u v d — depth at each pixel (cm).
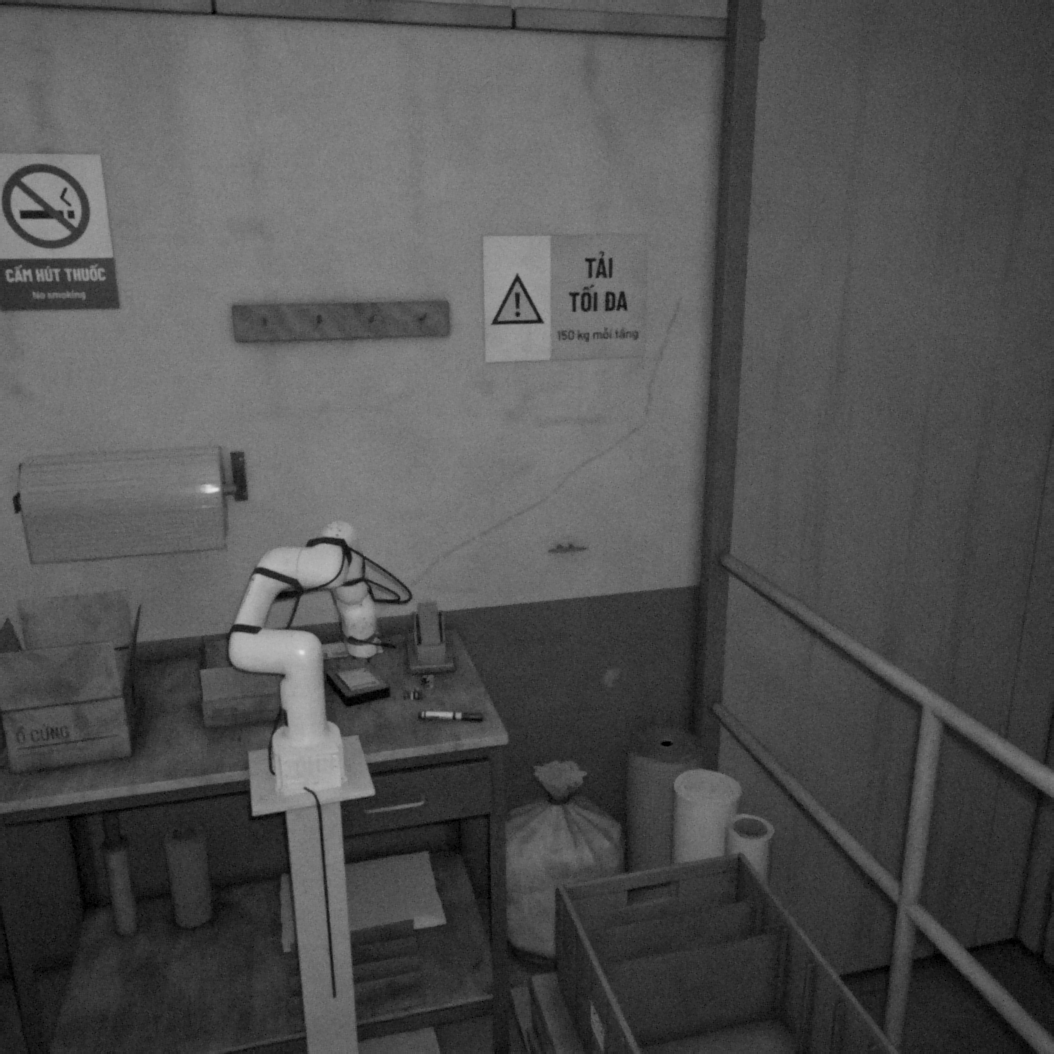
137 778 185.2
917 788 184.8
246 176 213.2
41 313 210.4
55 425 217.4
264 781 179.4
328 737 179.8
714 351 249.0
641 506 260.7
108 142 204.6
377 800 197.9
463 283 231.9
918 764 183.7
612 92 228.3
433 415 239.0
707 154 238.3
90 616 208.7
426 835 272.2
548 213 232.4
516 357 240.0
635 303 244.0
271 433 230.2
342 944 190.3
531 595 259.7
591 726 276.1
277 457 232.1
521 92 223.1
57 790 181.3
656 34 226.2
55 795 179.7
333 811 181.6
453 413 240.2
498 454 246.2
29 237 205.5
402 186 222.2
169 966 231.0
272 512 235.5
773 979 183.0
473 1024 235.3
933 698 179.3
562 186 231.5
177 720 207.6
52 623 206.8
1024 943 386.9
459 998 220.6
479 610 257.0
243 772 187.8
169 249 213.4
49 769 188.6
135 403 220.5
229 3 201.9
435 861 269.4
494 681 264.1
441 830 273.0
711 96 234.6
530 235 232.8
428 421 239.1
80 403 217.5
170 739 199.7
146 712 211.2
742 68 226.7
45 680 183.1
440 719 207.3
